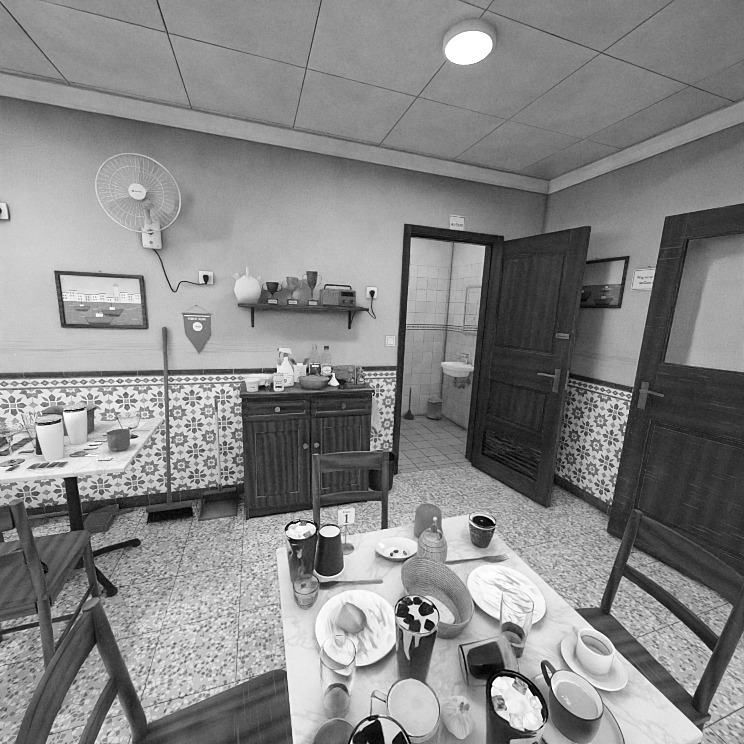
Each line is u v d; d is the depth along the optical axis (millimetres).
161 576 1863
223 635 1547
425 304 4585
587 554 2167
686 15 1315
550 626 818
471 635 788
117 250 2162
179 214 2229
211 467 2600
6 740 1154
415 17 1372
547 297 2550
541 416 2650
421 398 4840
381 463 1569
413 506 2619
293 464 2384
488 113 2014
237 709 877
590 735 580
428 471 3197
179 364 2396
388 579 941
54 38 1560
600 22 1361
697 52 1494
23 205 1983
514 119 2065
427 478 3063
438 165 2667
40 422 1490
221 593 1770
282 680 949
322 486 2491
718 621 1720
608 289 2564
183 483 2557
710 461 1892
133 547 2072
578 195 2786
